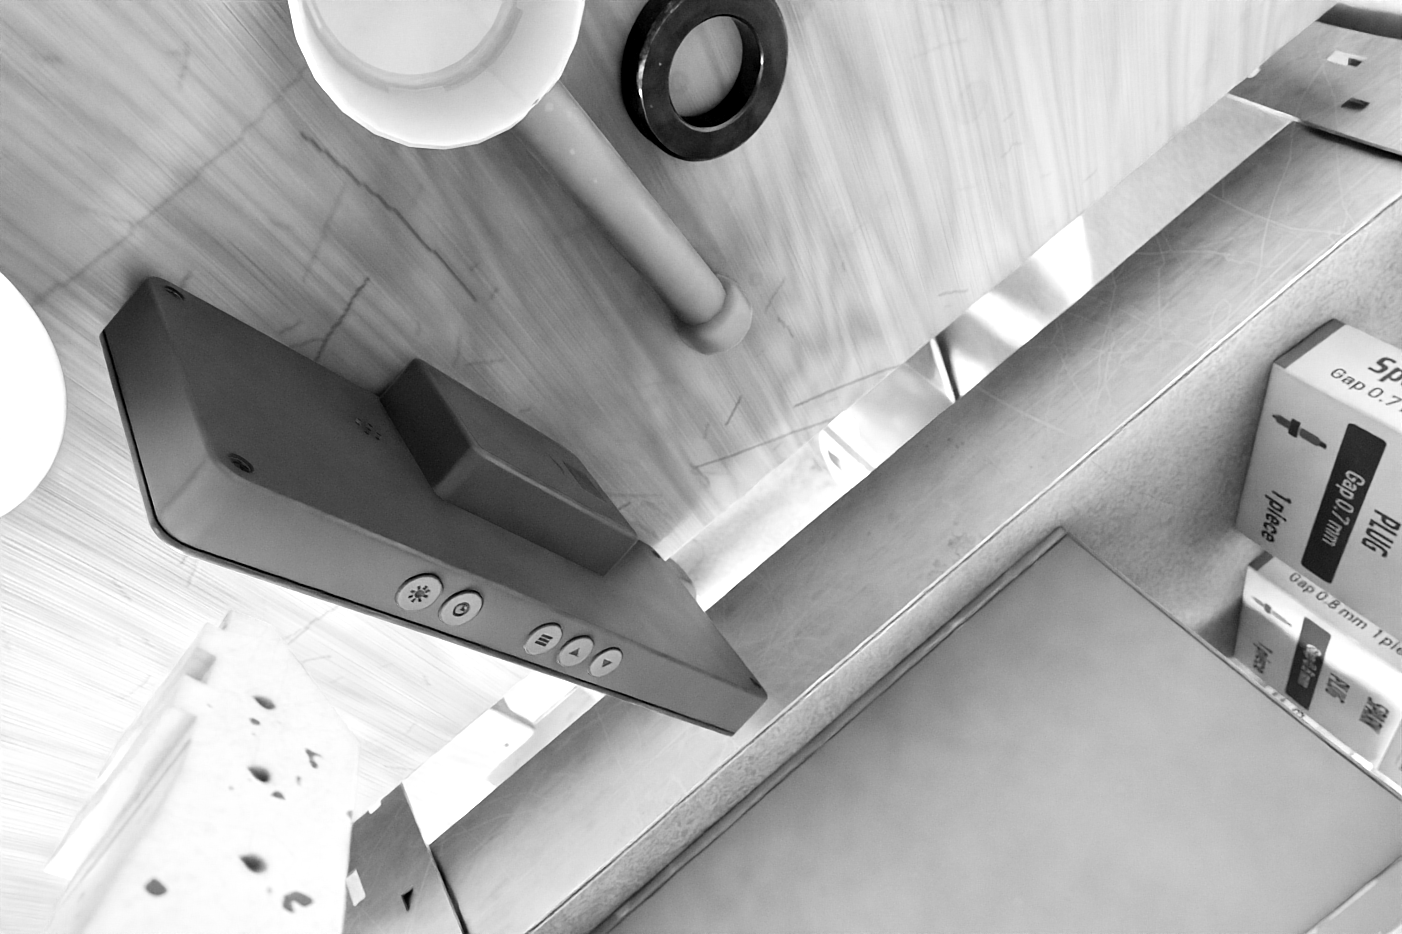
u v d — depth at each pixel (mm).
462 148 196
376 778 293
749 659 316
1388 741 447
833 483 934
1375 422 316
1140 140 307
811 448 876
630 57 199
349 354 209
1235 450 366
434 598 171
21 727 221
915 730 309
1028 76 266
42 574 203
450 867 319
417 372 211
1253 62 313
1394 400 317
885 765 307
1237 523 407
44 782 232
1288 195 329
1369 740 460
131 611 218
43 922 258
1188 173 482
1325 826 256
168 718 81
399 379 214
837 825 304
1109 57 278
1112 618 303
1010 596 319
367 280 202
